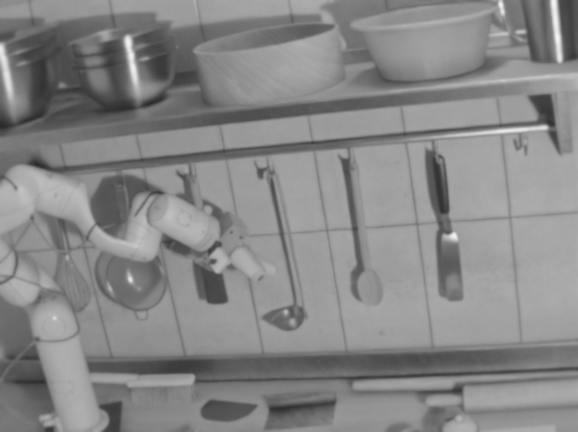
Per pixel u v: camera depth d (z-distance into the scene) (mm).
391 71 1758
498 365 2153
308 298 2242
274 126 2121
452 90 1672
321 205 2156
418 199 2094
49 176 1930
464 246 2104
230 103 1804
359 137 2081
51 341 2050
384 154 2079
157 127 1837
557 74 1623
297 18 2025
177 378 2261
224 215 2013
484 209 2064
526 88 1637
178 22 2094
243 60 1761
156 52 1903
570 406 1938
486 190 2049
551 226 2038
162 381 2263
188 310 2335
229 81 1788
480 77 1693
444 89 1675
